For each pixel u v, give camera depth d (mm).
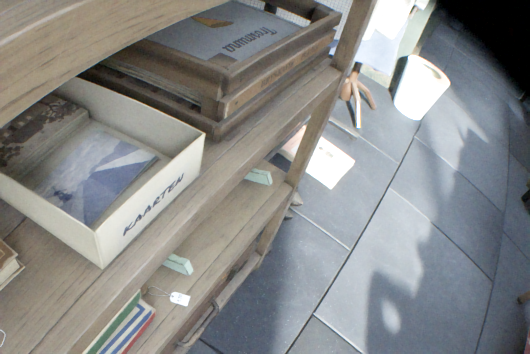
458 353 1219
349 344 1223
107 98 404
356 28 421
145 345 752
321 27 397
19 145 414
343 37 453
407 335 1235
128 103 392
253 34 429
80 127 445
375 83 1673
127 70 462
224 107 376
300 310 1252
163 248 411
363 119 1552
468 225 1397
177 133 391
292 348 1216
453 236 1370
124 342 683
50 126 422
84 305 386
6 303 386
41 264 398
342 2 606
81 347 399
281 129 466
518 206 1477
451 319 1257
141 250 403
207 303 1069
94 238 340
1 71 115
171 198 416
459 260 1336
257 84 391
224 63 337
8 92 126
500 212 1445
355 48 459
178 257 742
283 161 1433
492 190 1488
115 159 430
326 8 410
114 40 146
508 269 1343
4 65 114
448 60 1960
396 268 1309
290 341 1222
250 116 447
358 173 1436
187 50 408
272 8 533
